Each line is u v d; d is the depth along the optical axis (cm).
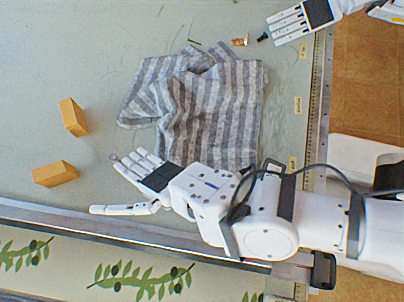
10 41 84.4
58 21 86.1
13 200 69.8
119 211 54.2
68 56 82.7
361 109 172.3
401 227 39.3
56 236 68.7
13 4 88.0
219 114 76.7
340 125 169.7
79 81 80.5
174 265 66.7
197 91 75.2
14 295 53.3
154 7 87.0
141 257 67.2
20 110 78.3
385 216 40.0
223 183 45.5
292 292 65.1
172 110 71.5
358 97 174.5
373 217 40.1
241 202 42.1
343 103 173.6
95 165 73.8
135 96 78.4
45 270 67.0
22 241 68.6
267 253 43.2
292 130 75.7
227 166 72.9
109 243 64.1
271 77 80.1
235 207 43.5
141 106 74.2
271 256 43.7
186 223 69.6
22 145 75.5
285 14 78.5
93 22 85.8
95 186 72.3
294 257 65.5
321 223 41.2
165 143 73.6
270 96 78.5
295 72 80.4
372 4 72.7
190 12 86.4
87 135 76.1
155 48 83.1
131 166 63.0
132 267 66.8
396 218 39.7
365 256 40.4
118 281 66.1
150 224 69.6
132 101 74.2
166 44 83.4
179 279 66.0
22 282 66.3
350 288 145.7
